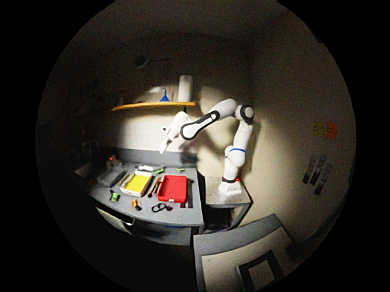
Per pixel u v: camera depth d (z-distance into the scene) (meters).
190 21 0.378
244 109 0.494
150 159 0.877
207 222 0.838
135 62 0.597
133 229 0.580
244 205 0.578
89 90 0.546
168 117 0.811
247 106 0.488
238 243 0.259
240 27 0.360
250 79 0.750
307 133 0.257
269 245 0.163
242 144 0.595
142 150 0.848
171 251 0.536
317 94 0.134
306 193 0.198
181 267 0.332
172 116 0.811
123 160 0.861
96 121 0.726
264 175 0.622
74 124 0.646
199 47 0.635
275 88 0.470
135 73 0.659
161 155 0.873
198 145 0.895
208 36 0.587
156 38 0.548
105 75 0.587
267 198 0.519
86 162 0.612
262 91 0.633
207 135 0.877
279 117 0.486
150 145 0.858
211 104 0.806
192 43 0.615
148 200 0.457
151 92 0.733
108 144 0.814
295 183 0.305
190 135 0.501
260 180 0.661
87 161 0.633
